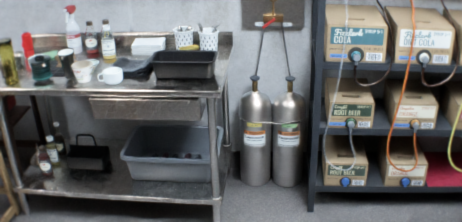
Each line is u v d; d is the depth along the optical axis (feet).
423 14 8.825
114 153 10.500
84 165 9.909
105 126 11.085
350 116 8.969
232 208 9.991
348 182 9.501
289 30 9.785
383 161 9.719
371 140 10.711
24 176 9.729
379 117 9.456
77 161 9.876
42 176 9.736
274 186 10.624
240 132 10.271
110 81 8.248
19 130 11.340
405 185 9.445
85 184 9.503
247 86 10.385
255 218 9.700
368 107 8.858
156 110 8.307
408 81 9.621
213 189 8.986
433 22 8.402
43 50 9.961
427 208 9.755
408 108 8.801
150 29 9.998
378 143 10.291
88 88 8.228
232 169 11.225
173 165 9.328
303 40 9.852
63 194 9.295
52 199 10.255
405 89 9.298
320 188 9.655
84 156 10.088
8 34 10.271
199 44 9.908
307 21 9.673
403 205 9.885
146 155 10.395
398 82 9.583
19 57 8.941
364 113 8.917
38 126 10.783
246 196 10.335
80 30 10.115
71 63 8.450
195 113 8.273
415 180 9.457
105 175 9.776
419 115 8.844
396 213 9.671
